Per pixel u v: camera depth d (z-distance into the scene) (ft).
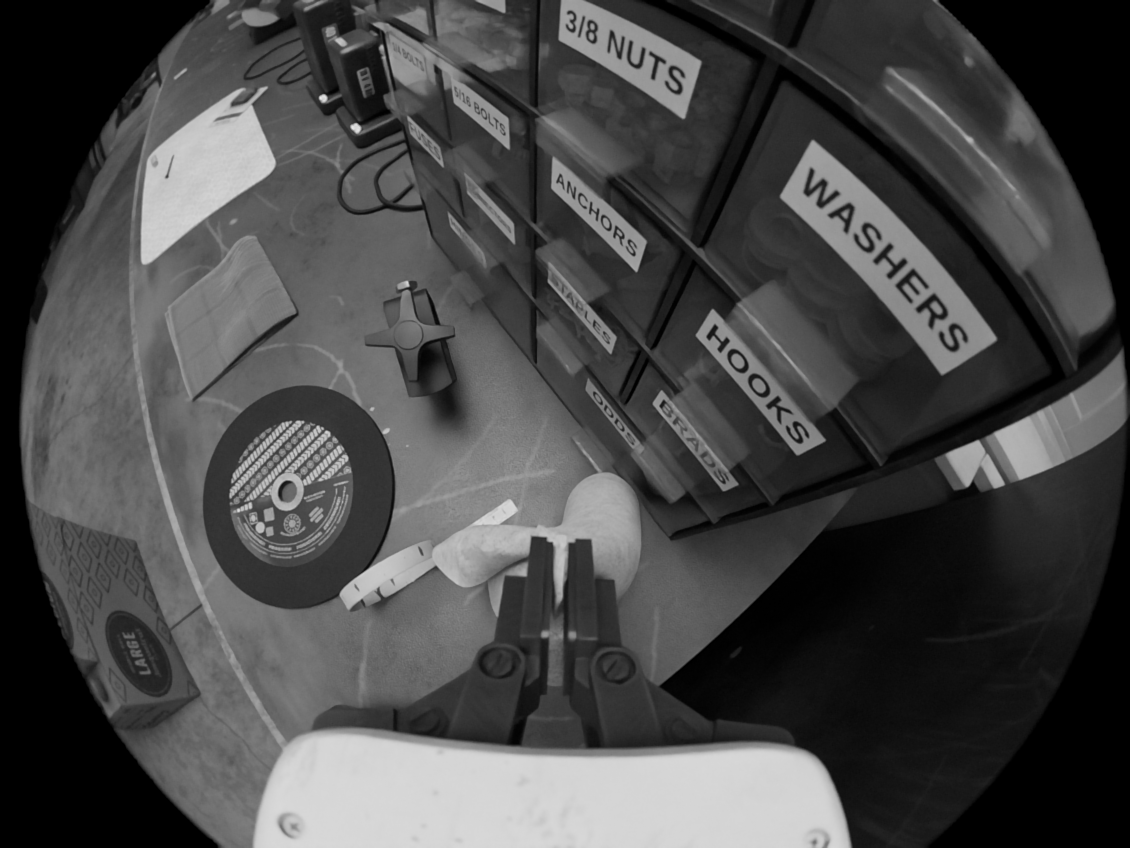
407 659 1.045
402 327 0.922
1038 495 0.601
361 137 1.588
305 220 1.495
